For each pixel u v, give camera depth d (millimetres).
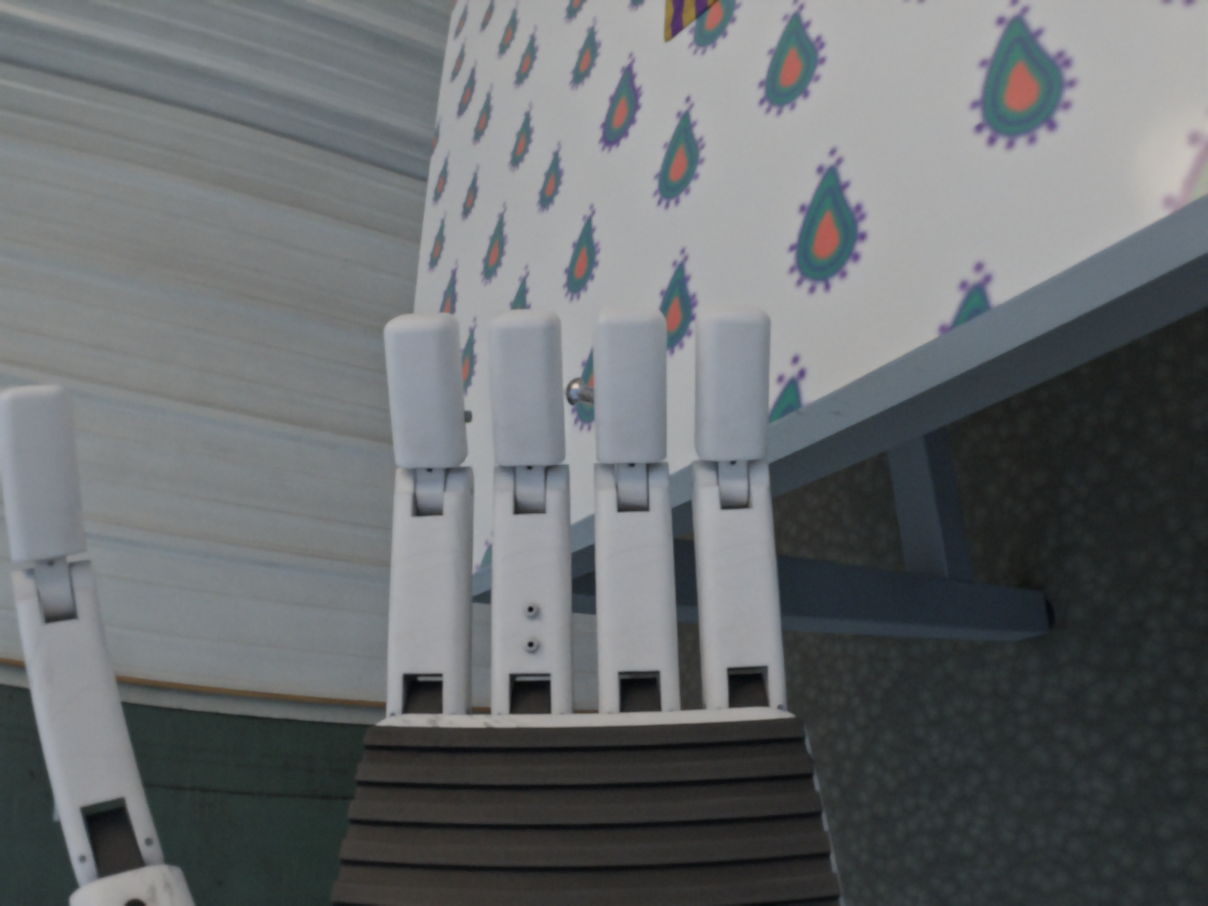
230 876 1038
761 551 151
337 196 1561
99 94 1317
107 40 1211
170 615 1133
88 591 117
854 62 225
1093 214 152
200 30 1251
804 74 245
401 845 107
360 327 1477
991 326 180
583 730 125
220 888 1022
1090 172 154
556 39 442
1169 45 137
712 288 267
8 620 982
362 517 1375
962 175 185
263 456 1308
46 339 1139
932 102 196
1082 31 157
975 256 179
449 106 614
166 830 1011
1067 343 208
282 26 1275
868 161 214
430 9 1280
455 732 125
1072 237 156
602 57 381
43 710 105
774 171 250
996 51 179
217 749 1103
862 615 637
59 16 1150
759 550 151
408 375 148
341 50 1350
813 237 229
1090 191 153
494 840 110
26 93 1224
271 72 1377
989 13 182
